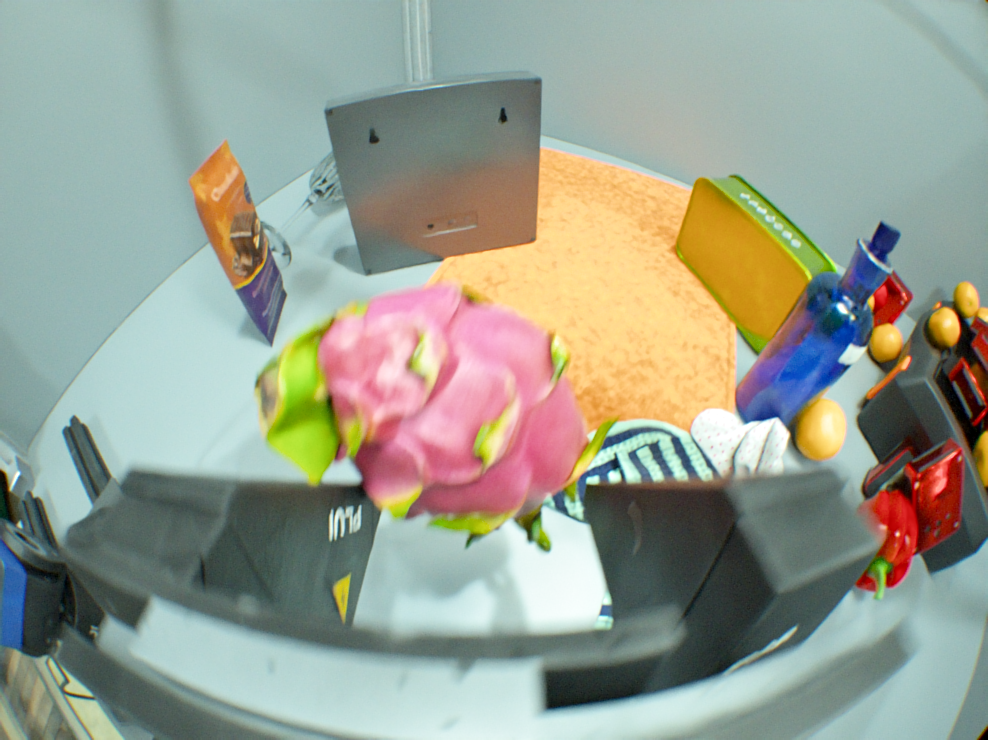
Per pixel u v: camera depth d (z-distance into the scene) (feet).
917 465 0.684
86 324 1.169
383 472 0.326
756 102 1.422
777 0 0.924
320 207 1.773
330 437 0.314
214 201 0.851
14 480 0.728
